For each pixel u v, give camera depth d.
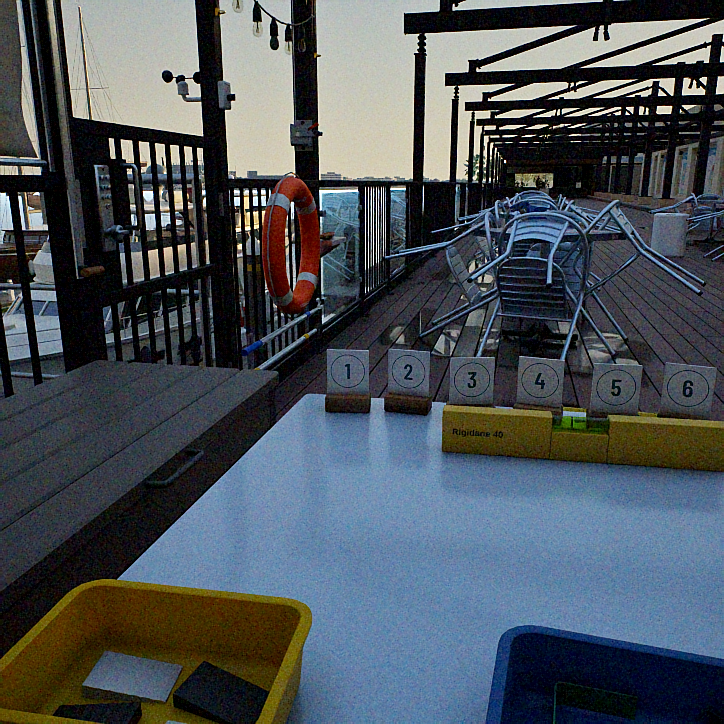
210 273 2.606
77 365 1.867
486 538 0.577
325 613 0.477
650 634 0.453
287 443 0.789
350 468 0.719
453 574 0.524
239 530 0.591
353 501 0.645
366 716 0.384
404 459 0.742
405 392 0.897
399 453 0.759
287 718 0.383
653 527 0.594
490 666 0.424
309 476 0.700
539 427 0.733
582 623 0.465
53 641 0.393
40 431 1.277
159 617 0.423
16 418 1.349
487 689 0.405
